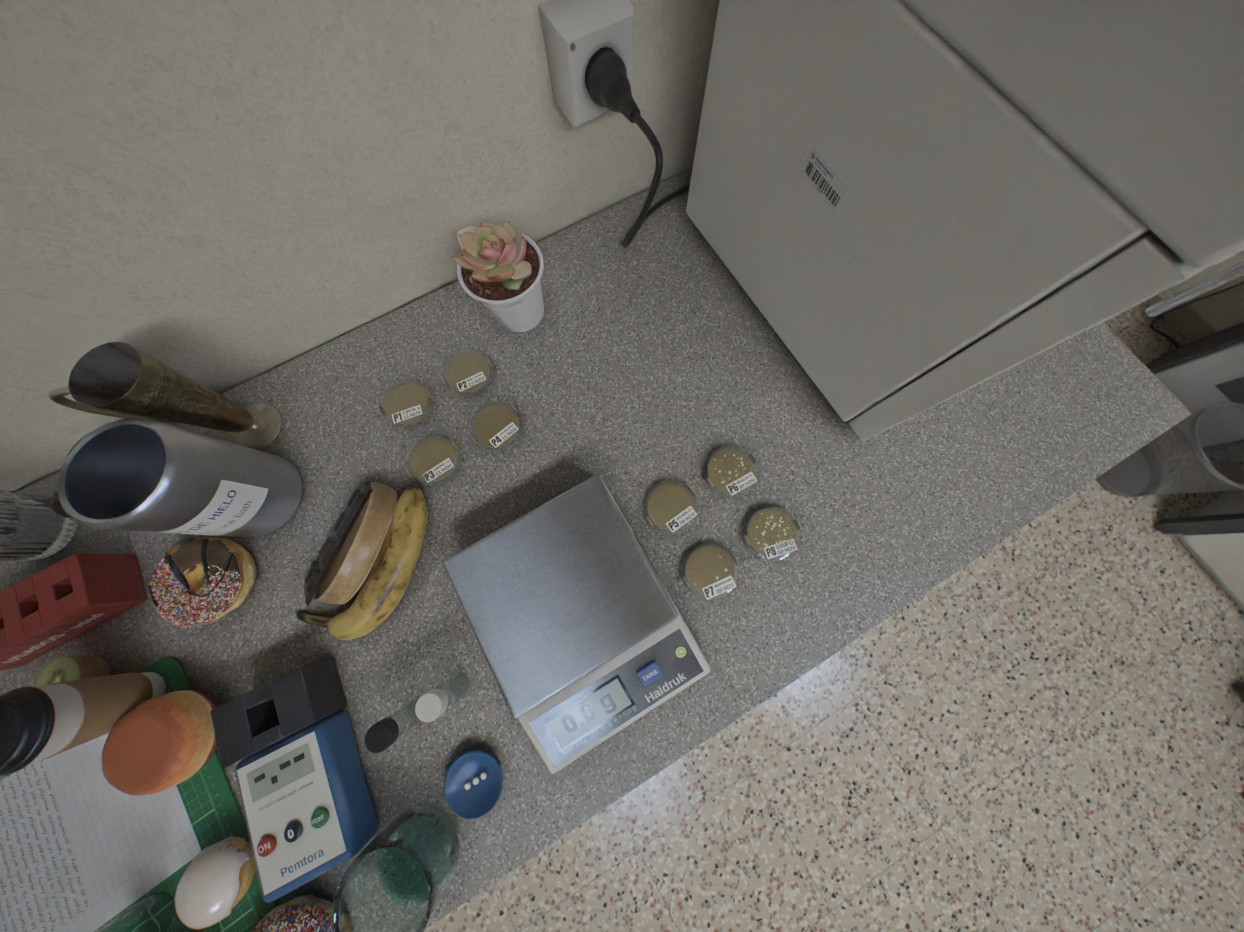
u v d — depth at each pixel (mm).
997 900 1099
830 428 484
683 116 522
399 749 406
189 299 410
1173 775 1166
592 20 346
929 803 1154
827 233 352
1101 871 1112
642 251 546
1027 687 1224
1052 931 1082
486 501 466
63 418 447
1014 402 490
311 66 314
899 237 297
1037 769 1172
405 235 468
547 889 1113
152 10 257
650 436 483
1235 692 1216
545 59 389
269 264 420
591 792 396
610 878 1118
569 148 479
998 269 252
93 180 306
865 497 463
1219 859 1117
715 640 428
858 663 1244
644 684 386
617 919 1096
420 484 471
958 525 455
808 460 474
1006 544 1326
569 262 543
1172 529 1291
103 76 269
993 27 202
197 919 338
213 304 426
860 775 1172
